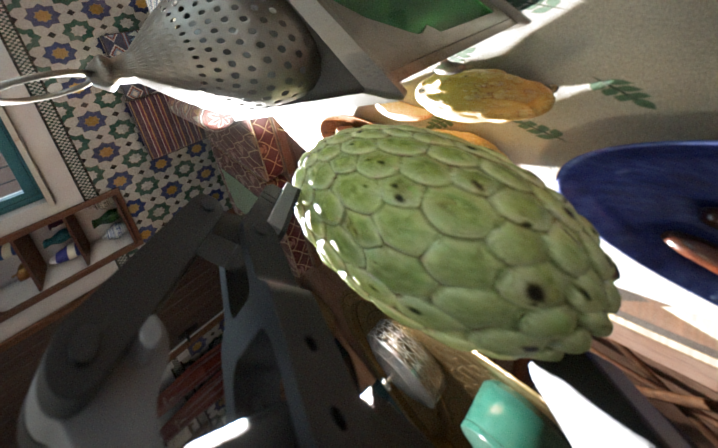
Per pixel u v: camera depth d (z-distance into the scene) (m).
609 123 0.173
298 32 0.116
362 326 0.664
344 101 0.118
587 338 0.056
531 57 0.192
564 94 0.186
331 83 0.130
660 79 0.152
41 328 1.190
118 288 0.050
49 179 1.189
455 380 0.460
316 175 0.099
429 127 0.275
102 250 1.370
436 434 0.551
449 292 0.058
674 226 0.160
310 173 0.104
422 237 0.063
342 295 0.651
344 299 0.651
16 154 1.172
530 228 0.060
